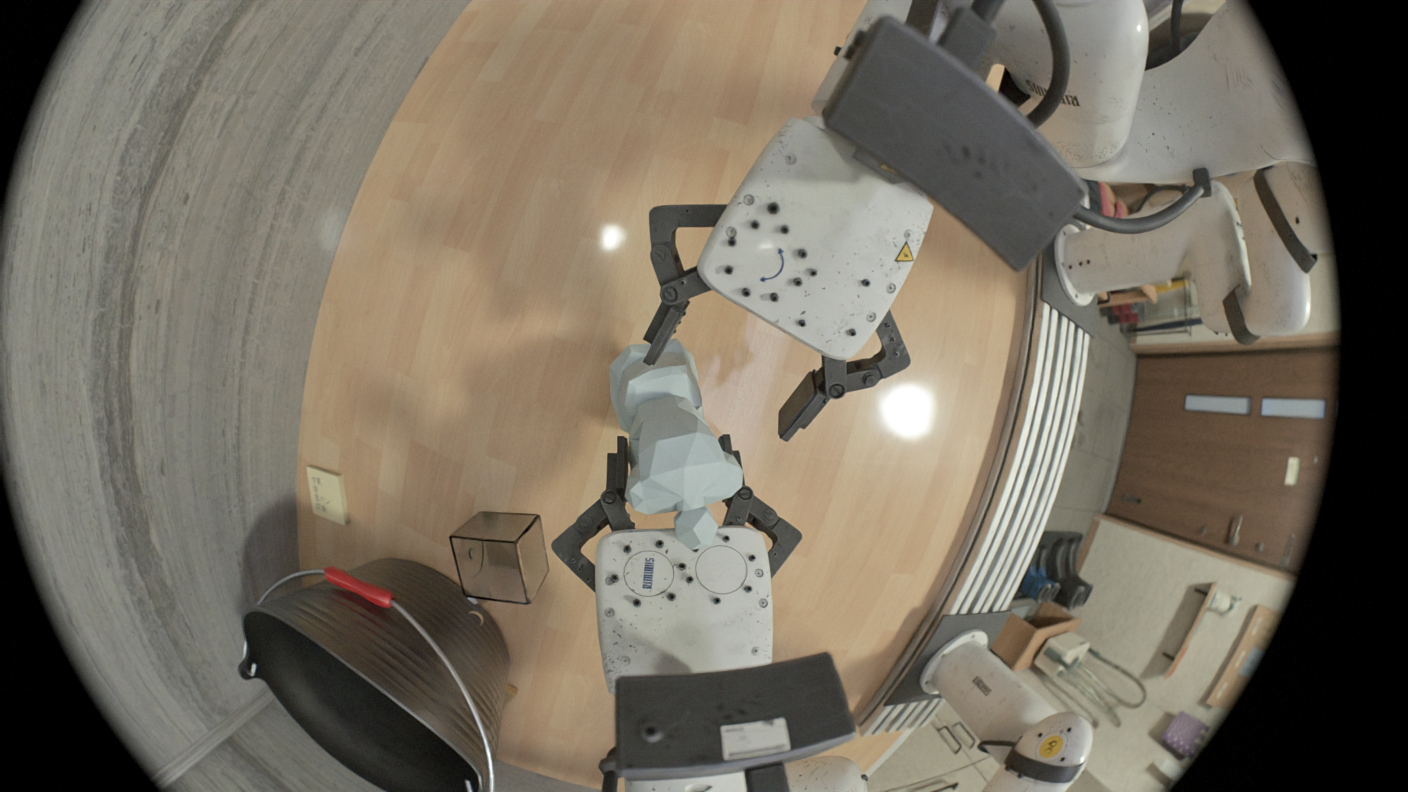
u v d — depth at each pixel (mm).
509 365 412
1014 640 915
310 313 398
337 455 407
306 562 399
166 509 153
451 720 200
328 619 205
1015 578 361
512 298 414
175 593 128
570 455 408
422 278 416
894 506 404
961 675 290
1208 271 115
